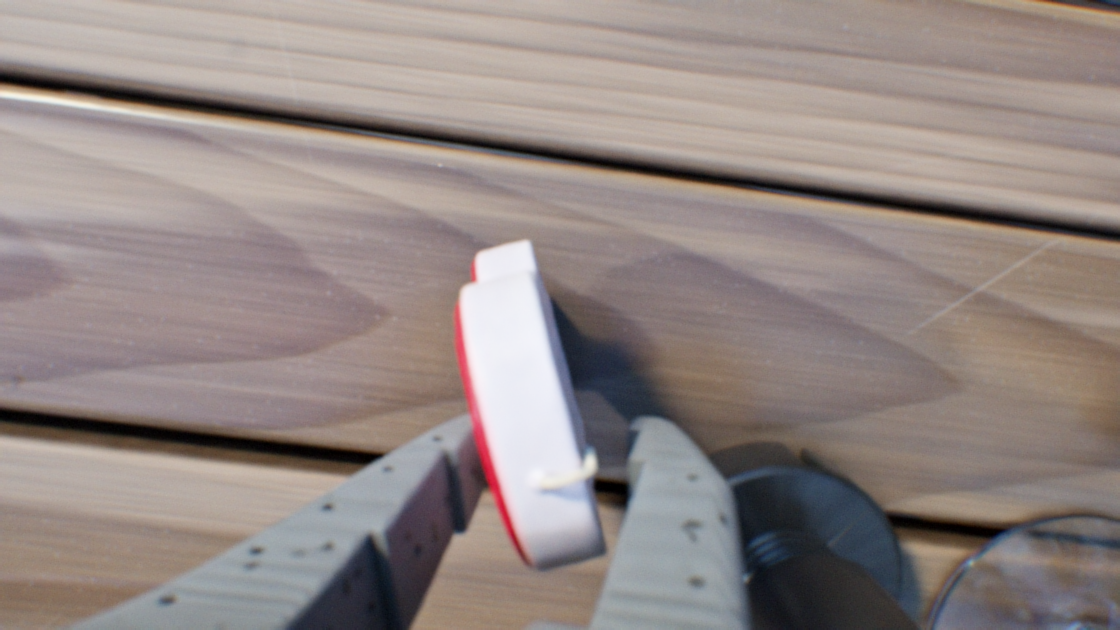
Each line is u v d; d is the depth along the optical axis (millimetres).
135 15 153
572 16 156
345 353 165
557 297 165
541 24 156
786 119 161
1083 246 167
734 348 168
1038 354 171
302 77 156
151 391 165
